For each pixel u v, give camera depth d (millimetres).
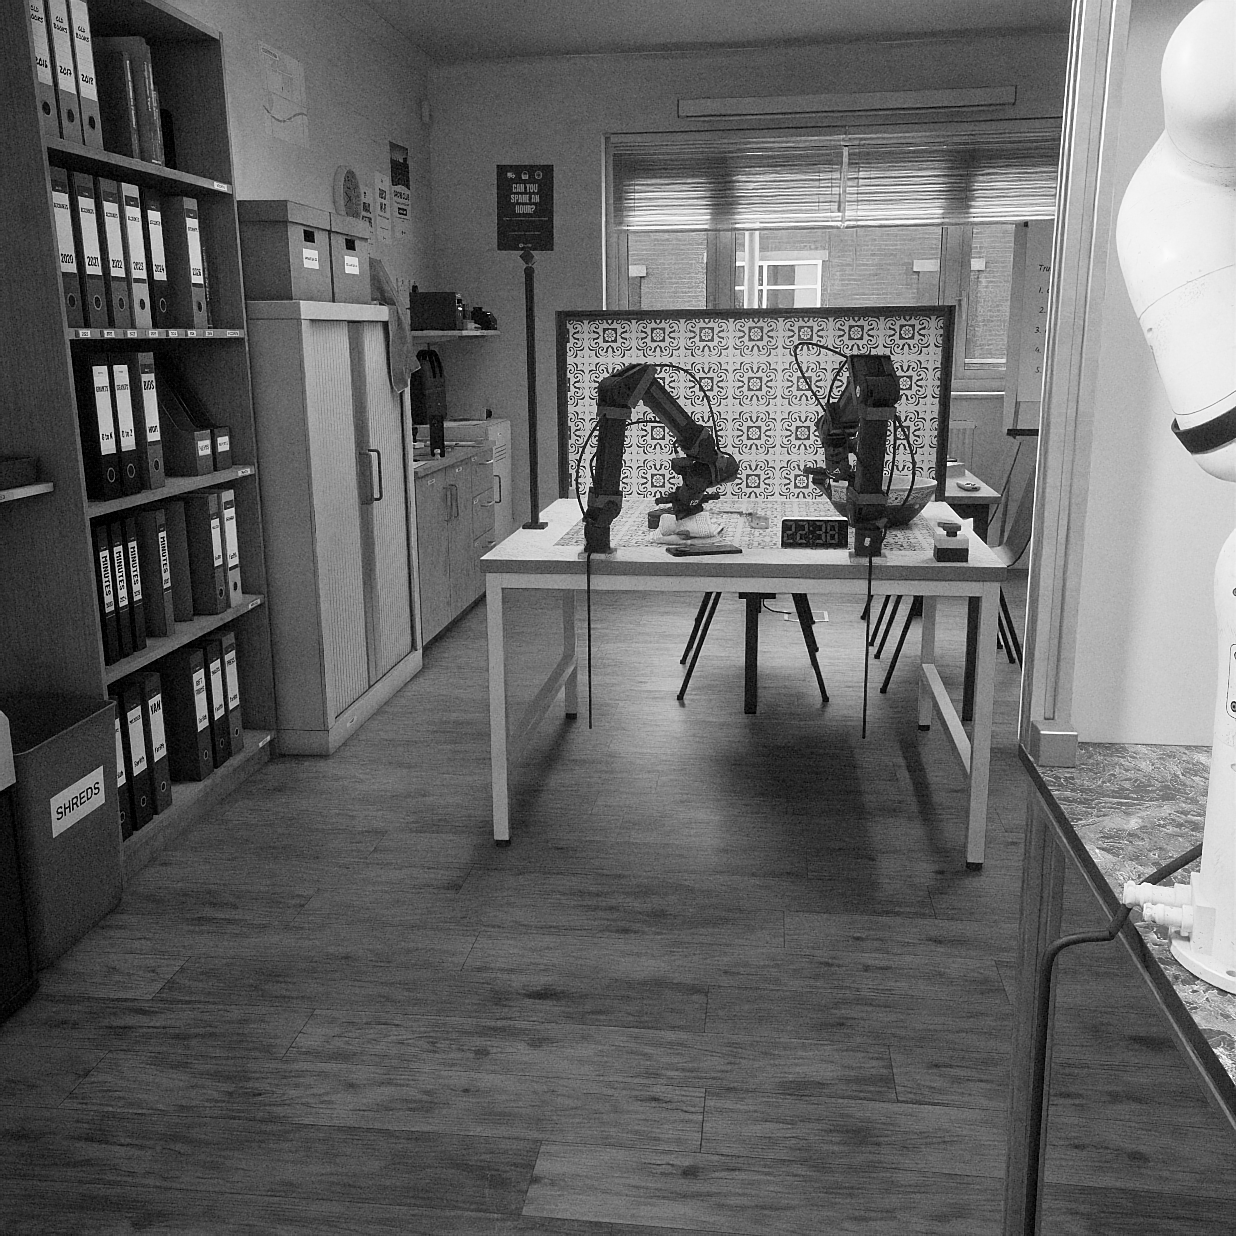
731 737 3826
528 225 6397
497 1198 1812
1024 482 6365
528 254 3067
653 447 3833
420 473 4541
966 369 6429
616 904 2721
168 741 3226
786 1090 2058
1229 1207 1793
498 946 2542
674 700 4213
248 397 3438
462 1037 2219
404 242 5968
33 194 2490
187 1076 2117
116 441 2798
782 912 2678
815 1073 2104
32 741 2725
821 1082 2079
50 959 2490
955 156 6095
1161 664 1247
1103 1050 2170
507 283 6477
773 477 3804
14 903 2303
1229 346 768
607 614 5502
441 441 4974
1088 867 1010
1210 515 1210
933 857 2951
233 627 3598
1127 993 2352
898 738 3805
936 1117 1988
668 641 5014
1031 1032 1306
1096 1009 2298
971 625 3898
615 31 5652
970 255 6293
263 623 3584
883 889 2785
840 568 2753
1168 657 1245
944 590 2743
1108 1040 2200
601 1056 2156
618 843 3043
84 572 2660
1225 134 741
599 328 3774
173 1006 2335
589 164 6292
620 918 2657
